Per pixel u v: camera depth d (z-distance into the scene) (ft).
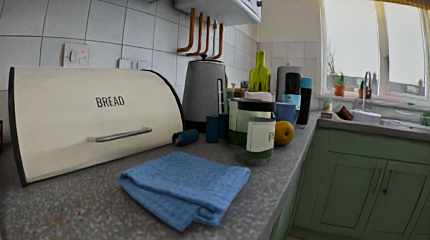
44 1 1.111
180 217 0.553
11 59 0.985
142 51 2.312
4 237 0.266
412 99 3.732
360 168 3.003
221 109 1.945
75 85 0.930
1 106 0.964
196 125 1.857
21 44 1.041
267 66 5.620
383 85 4.247
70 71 0.995
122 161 1.050
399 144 2.512
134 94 1.251
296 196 3.296
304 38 4.921
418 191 2.260
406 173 2.444
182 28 2.870
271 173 0.994
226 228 0.560
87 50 1.650
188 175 0.802
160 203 0.611
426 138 2.092
